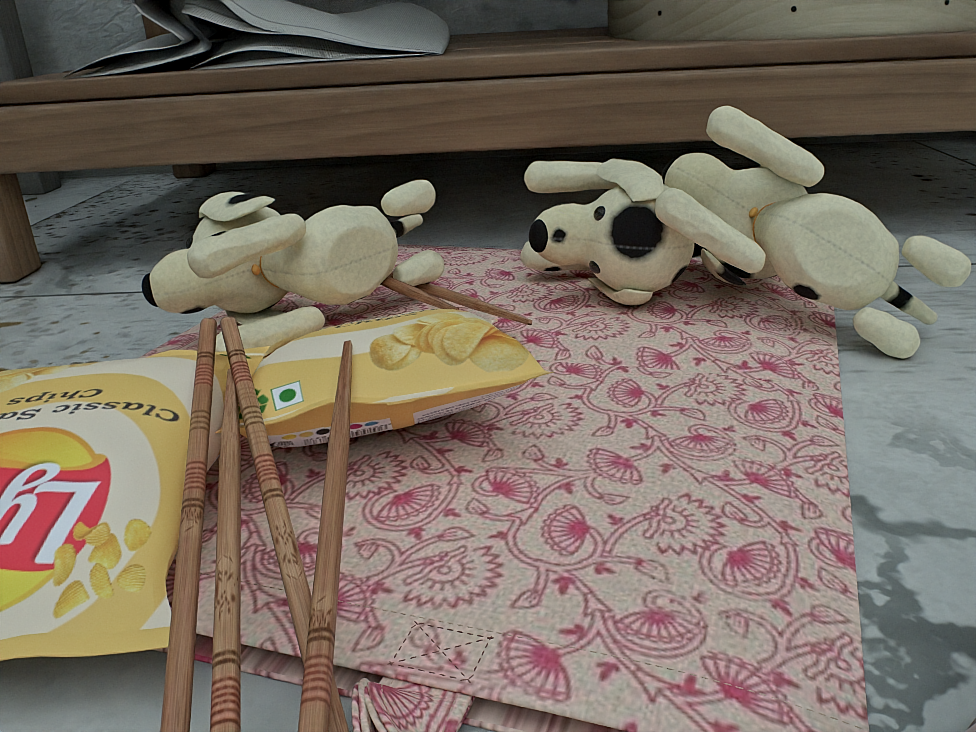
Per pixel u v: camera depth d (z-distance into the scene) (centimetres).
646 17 63.0
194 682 24.1
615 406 36.3
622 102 55.5
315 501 30.6
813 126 55.5
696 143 98.1
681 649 22.9
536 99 55.7
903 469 32.5
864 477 32.1
